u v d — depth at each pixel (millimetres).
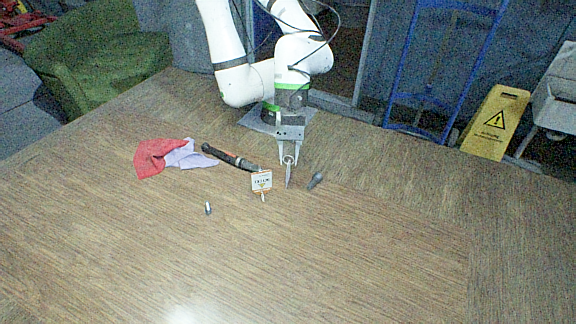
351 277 828
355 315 757
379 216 978
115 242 886
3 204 974
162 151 1131
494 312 773
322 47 950
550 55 2025
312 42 917
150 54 2545
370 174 1115
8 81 3075
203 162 1132
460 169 1146
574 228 966
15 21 3707
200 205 991
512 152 2486
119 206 979
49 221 932
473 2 2045
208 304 767
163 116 1339
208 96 1466
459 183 1094
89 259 846
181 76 1599
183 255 862
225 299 777
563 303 794
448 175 1121
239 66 1062
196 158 1142
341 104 2934
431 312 767
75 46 2397
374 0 2300
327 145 1227
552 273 853
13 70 3239
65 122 2617
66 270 822
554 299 801
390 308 772
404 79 2545
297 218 964
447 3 1755
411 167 1147
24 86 3016
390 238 920
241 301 774
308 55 867
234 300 776
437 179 1105
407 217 978
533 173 1141
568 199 1053
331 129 1304
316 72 982
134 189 1032
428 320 753
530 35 2011
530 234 945
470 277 838
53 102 2829
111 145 1191
